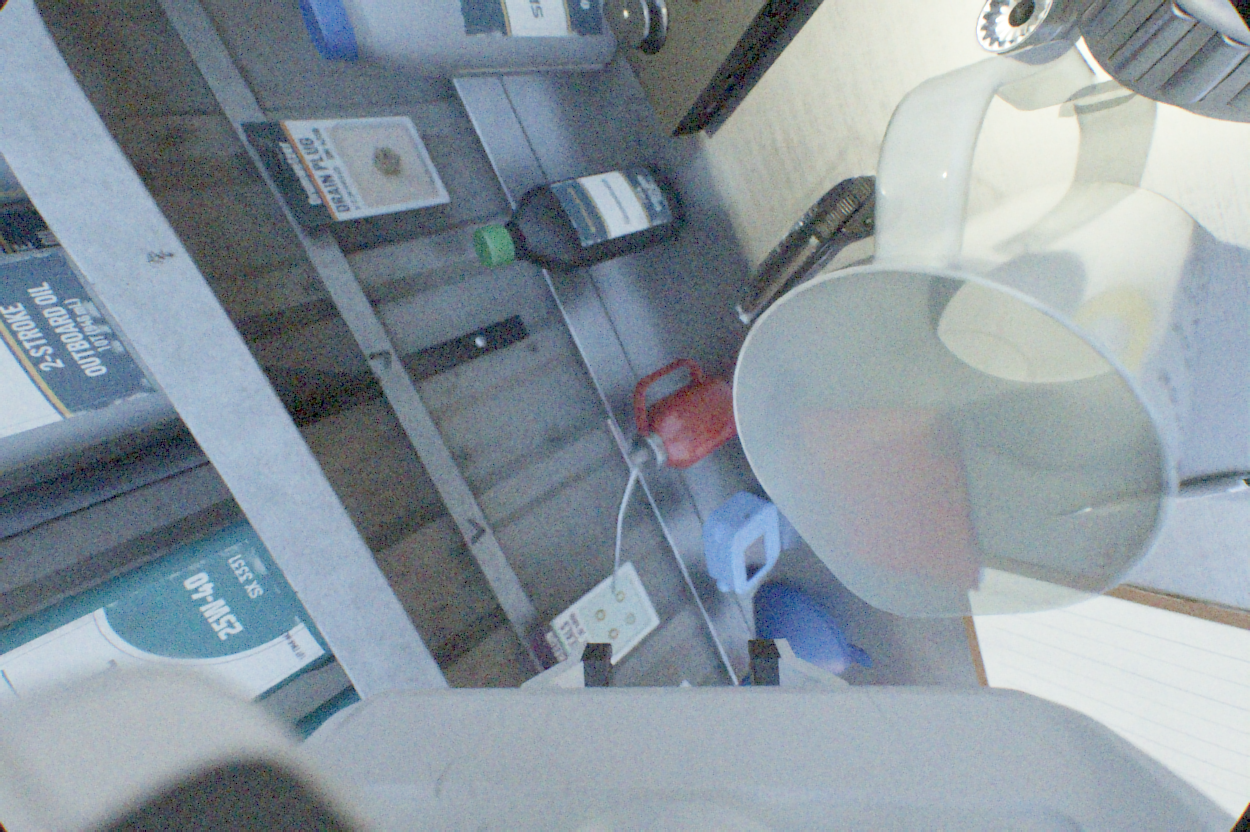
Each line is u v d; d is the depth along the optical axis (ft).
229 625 0.872
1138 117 0.689
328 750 0.377
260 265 1.540
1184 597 0.898
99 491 1.217
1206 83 0.498
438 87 1.915
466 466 1.832
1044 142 0.767
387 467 1.685
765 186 1.166
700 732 0.366
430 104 1.820
